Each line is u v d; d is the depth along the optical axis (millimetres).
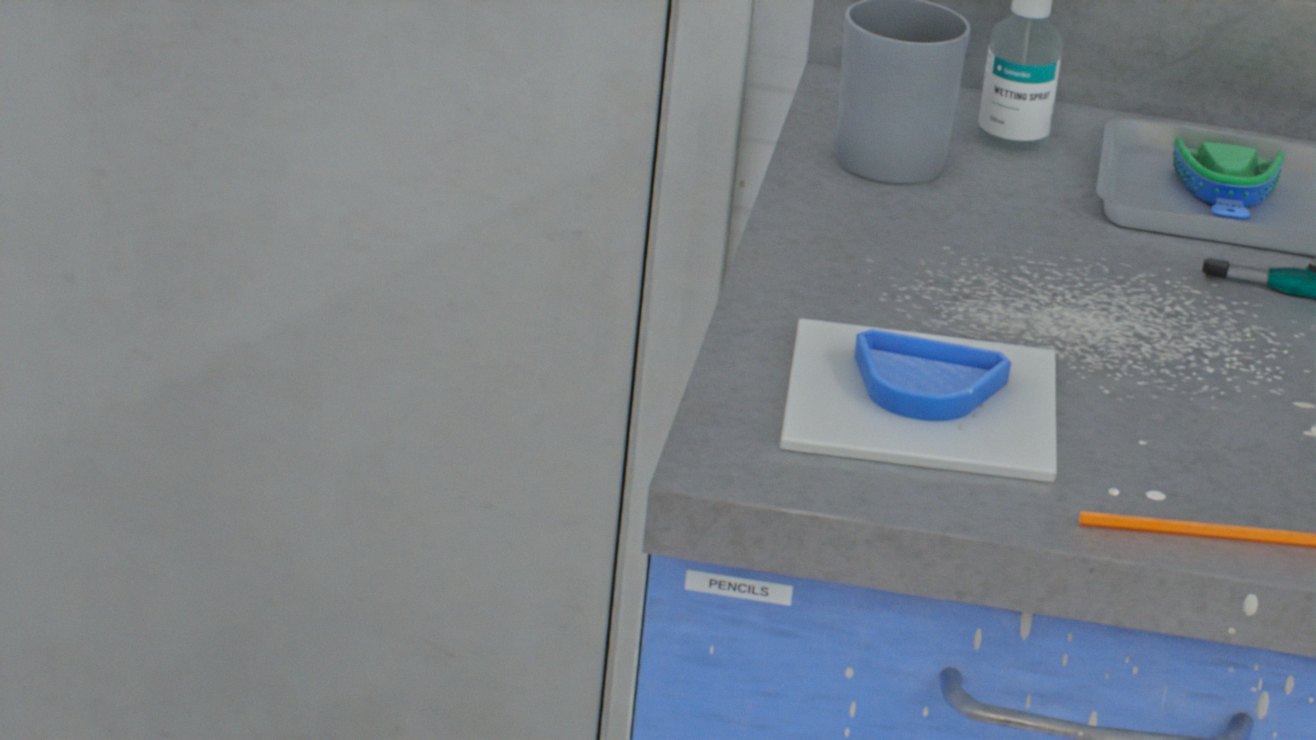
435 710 2603
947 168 2202
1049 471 1830
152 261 2460
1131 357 1988
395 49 2380
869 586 1783
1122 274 2092
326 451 2516
